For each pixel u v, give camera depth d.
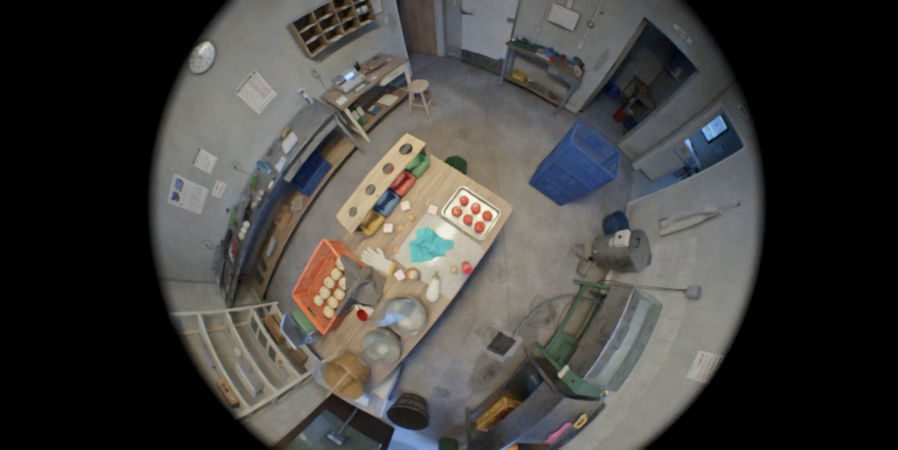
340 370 0.671
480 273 1.668
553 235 1.773
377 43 1.555
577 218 1.826
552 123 2.240
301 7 0.471
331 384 0.527
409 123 2.204
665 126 1.186
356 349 0.768
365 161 2.037
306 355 1.172
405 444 0.835
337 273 0.853
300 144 1.189
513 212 1.849
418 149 0.926
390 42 1.690
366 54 1.567
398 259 0.948
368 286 0.833
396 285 0.906
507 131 2.165
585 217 1.829
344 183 1.951
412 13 1.913
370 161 2.035
